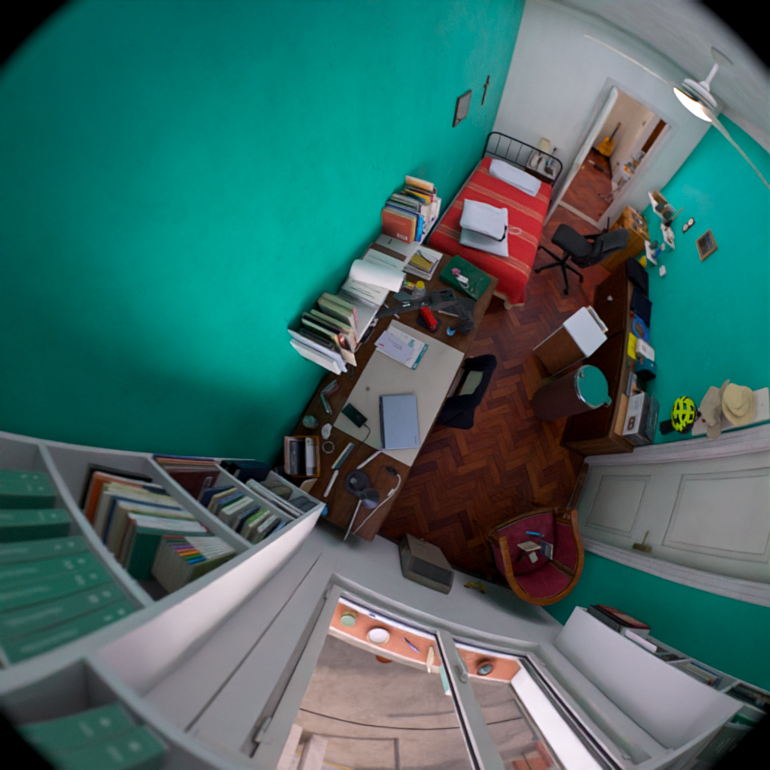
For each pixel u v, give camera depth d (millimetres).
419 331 1868
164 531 410
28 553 108
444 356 1822
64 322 282
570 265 2712
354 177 937
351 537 1791
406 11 381
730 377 869
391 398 1743
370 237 1405
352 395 1766
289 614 687
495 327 2669
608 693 461
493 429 2432
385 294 1366
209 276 608
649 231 2152
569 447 2319
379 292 1365
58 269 229
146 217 355
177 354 625
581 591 1427
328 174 793
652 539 1159
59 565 143
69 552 174
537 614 1504
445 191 2269
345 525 1580
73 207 200
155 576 369
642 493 1479
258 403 1184
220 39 182
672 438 1301
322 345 1097
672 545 971
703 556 688
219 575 371
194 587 302
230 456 1130
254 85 338
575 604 1392
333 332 1107
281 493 1104
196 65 201
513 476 2327
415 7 378
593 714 384
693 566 721
